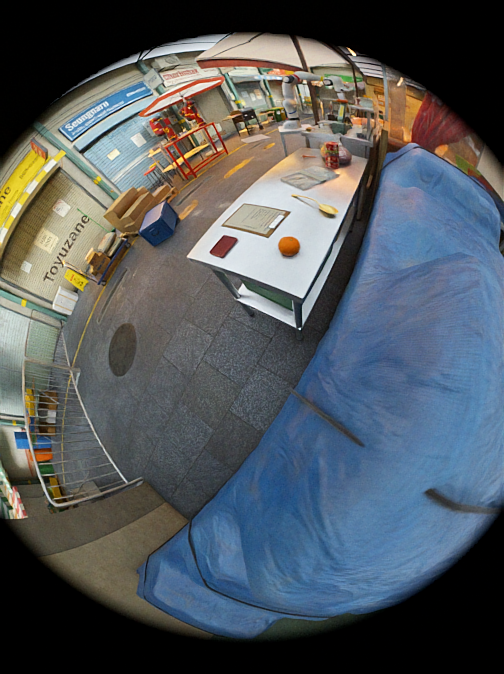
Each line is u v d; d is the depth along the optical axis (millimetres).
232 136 3268
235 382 1222
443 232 208
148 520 769
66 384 2190
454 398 66
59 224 1725
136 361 1572
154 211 1802
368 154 558
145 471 1248
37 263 1659
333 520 93
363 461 123
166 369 1427
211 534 235
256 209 599
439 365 95
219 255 573
